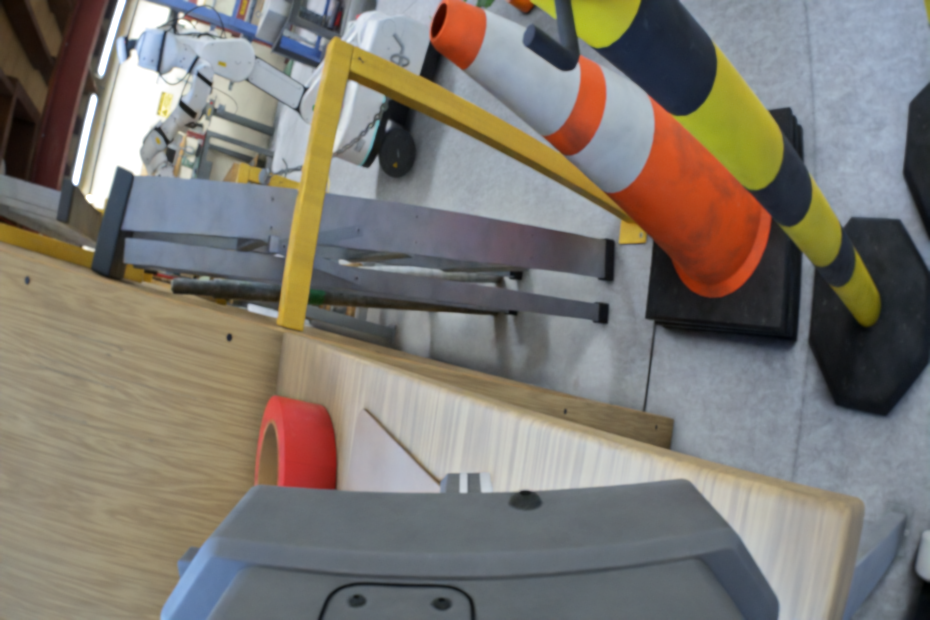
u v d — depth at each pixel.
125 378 0.554
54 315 0.499
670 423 1.110
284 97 2.303
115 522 0.544
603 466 0.204
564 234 1.266
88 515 0.523
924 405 0.616
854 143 0.793
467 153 2.091
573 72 0.695
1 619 0.435
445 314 2.052
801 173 0.423
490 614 0.069
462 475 0.159
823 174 0.860
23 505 0.470
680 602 0.066
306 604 0.070
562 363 1.476
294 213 0.877
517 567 0.077
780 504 0.137
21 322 0.473
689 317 1.033
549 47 0.241
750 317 0.904
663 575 0.073
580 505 0.093
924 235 0.643
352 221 1.006
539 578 0.076
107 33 4.605
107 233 0.759
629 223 1.324
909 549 0.592
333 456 0.442
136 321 0.561
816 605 0.117
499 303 1.182
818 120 0.873
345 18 3.339
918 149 0.627
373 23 2.213
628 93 0.744
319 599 0.071
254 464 0.648
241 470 0.638
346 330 2.928
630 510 0.089
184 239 1.135
